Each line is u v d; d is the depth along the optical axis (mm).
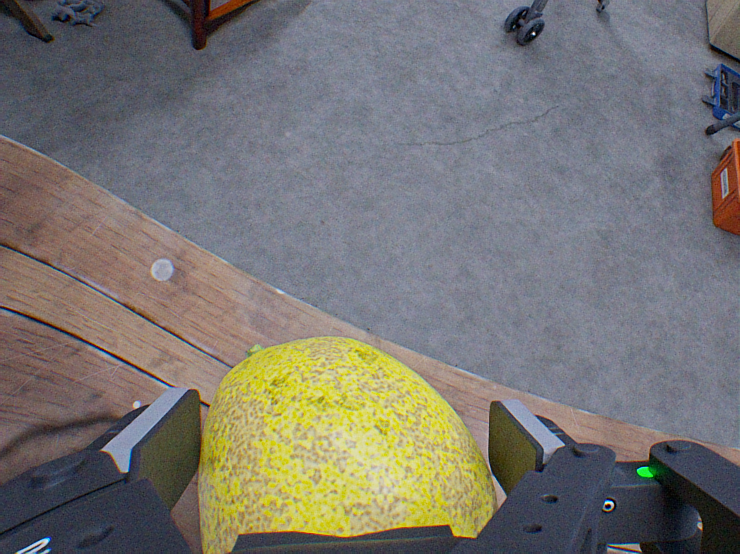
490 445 128
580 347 1305
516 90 1838
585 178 1690
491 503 114
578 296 1403
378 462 99
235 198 1216
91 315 245
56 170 286
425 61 1771
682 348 1401
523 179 1598
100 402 222
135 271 272
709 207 1810
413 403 119
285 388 107
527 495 67
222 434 100
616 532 85
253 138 1343
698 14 2742
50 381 220
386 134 1521
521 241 1455
